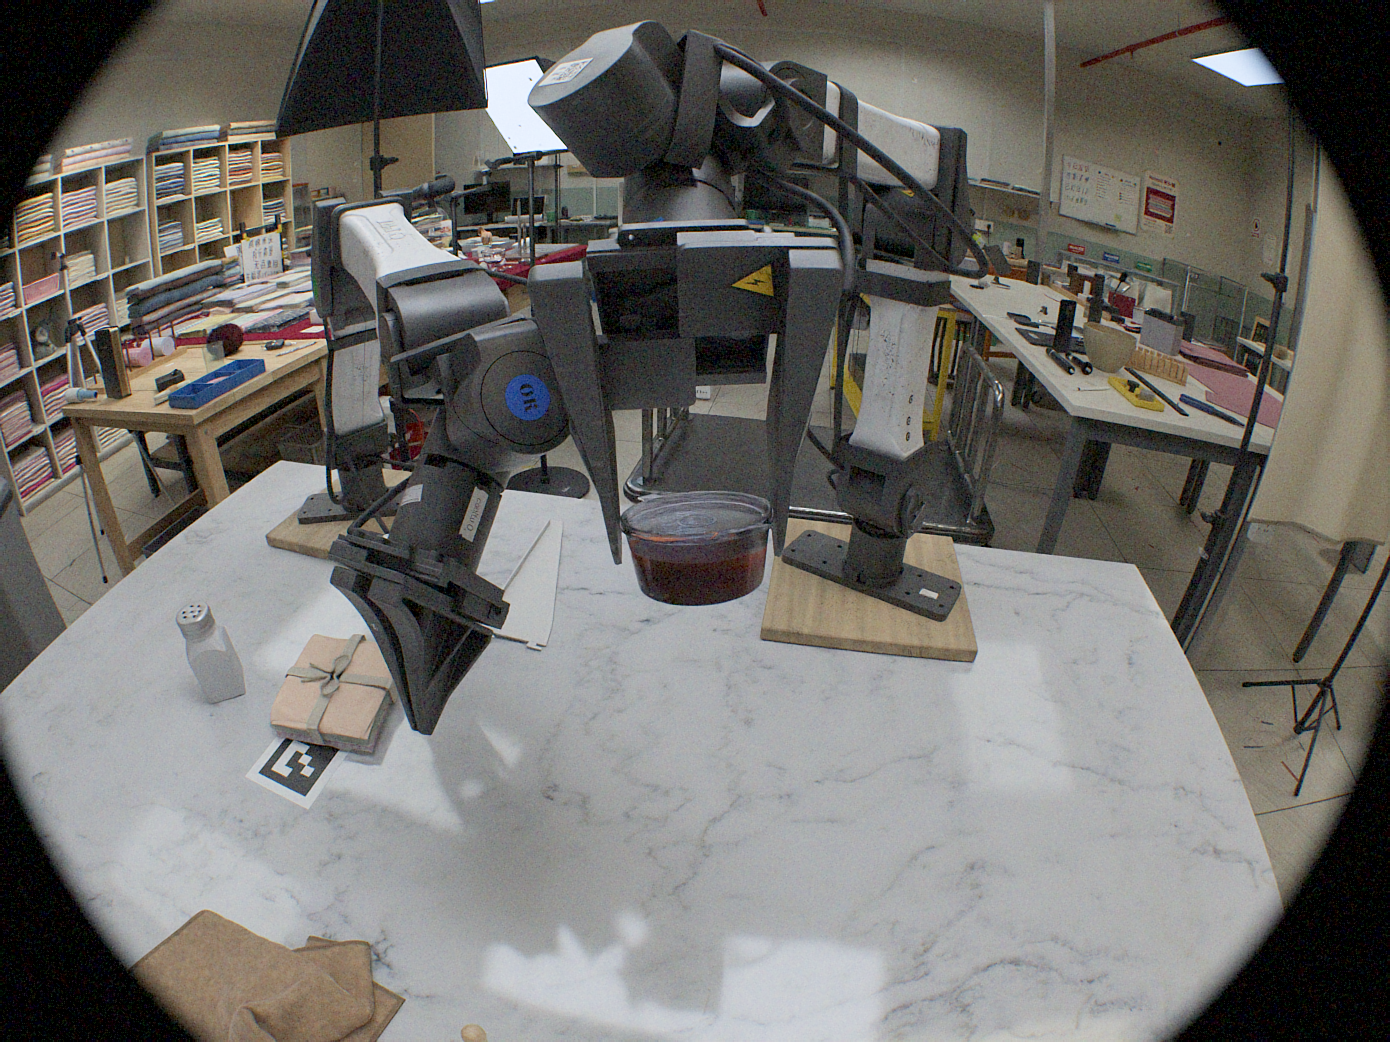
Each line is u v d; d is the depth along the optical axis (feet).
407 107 3.765
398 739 1.637
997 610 2.211
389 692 1.738
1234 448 4.092
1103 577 2.378
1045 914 1.131
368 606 1.055
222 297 7.343
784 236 0.777
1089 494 8.281
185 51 8.663
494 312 1.227
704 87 0.846
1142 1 7.576
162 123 8.991
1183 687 1.749
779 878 1.317
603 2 14.829
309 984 0.848
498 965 1.079
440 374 1.090
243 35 10.193
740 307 0.832
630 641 2.076
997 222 16.045
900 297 1.700
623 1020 0.988
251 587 2.195
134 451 9.352
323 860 1.240
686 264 0.759
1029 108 14.134
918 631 2.036
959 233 1.006
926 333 1.790
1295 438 2.846
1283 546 7.050
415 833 1.367
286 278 8.131
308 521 2.532
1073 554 6.999
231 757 1.461
